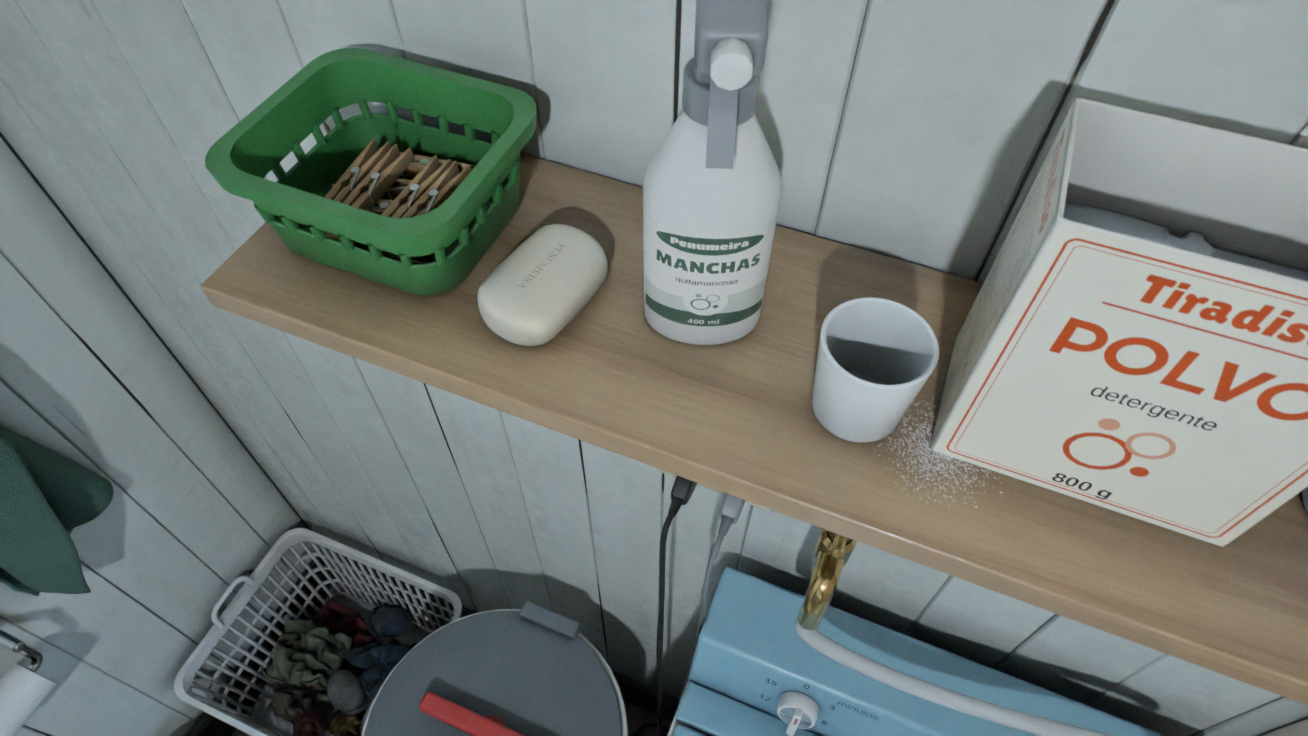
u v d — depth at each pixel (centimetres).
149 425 121.6
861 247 53.5
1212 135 33.7
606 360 47.4
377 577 173.5
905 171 47.8
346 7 55.2
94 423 112.4
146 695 140.0
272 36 60.3
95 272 105.3
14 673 105.3
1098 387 35.6
